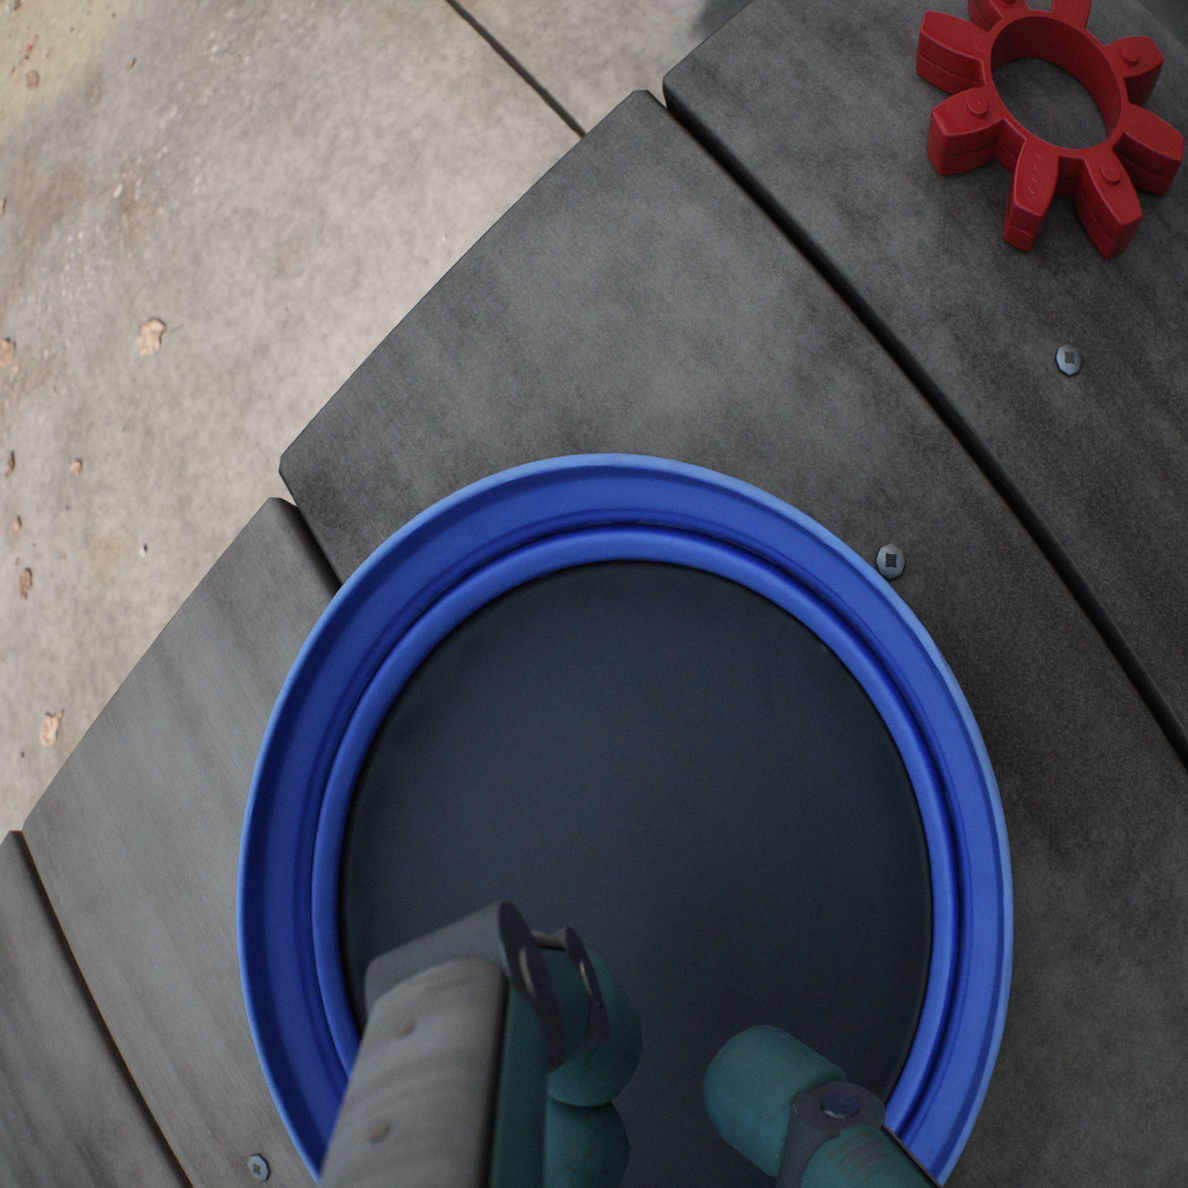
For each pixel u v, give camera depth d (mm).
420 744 237
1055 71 228
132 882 256
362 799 239
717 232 243
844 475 227
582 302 248
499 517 224
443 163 1198
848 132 239
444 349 255
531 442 245
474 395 251
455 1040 81
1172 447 208
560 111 1170
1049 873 203
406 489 252
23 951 263
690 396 238
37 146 1435
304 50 1293
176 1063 245
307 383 1194
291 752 225
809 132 241
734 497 206
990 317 224
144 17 1414
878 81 239
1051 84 228
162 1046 246
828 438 229
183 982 247
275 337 1217
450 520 218
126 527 1235
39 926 262
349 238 1213
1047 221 223
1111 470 212
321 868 230
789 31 247
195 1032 244
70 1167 249
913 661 198
